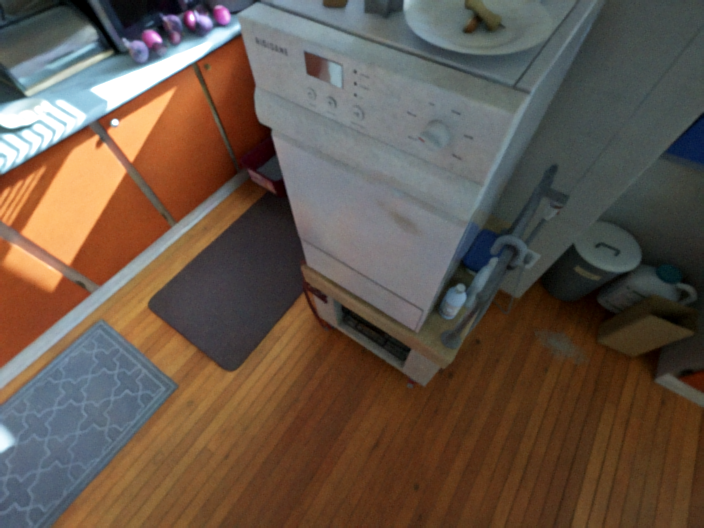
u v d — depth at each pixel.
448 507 1.344
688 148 1.201
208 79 1.708
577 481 1.383
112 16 1.435
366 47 0.465
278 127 0.640
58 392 1.585
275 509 1.347
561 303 1.790
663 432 1.472
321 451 1.447
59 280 1.581
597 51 0.831
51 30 1.370
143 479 1.407
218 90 1.785
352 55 0.456
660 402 1.533
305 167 0.727
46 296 1.568
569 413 1.513
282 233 2.038
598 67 0.852
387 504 1.350
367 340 1.517
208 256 1.958
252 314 1.768
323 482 1.390
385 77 0.446
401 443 1.459
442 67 0.437
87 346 1.696
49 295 1.577
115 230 1.687
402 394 1.561
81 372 1.630
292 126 0.613
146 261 1.940
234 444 1.466
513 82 0.415
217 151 1.972
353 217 0.763
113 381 1.606
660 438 1.460
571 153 1.039
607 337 1.609
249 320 1.751
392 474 1.401
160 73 1.468
